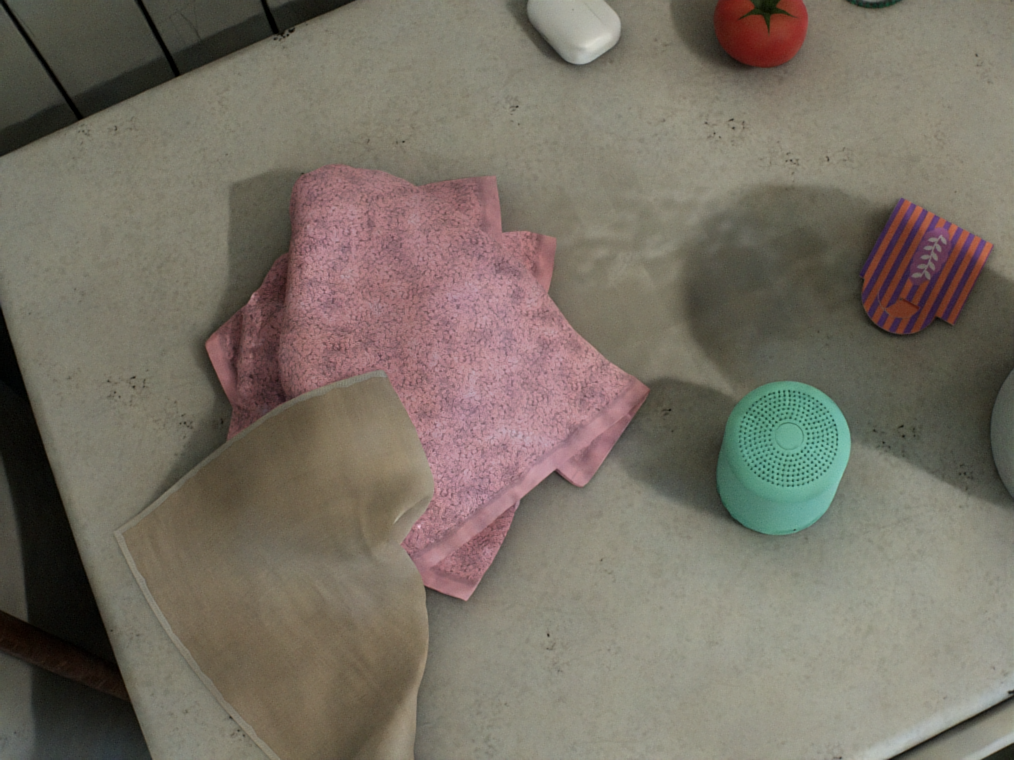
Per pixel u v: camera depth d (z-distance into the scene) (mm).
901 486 837
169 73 1153
